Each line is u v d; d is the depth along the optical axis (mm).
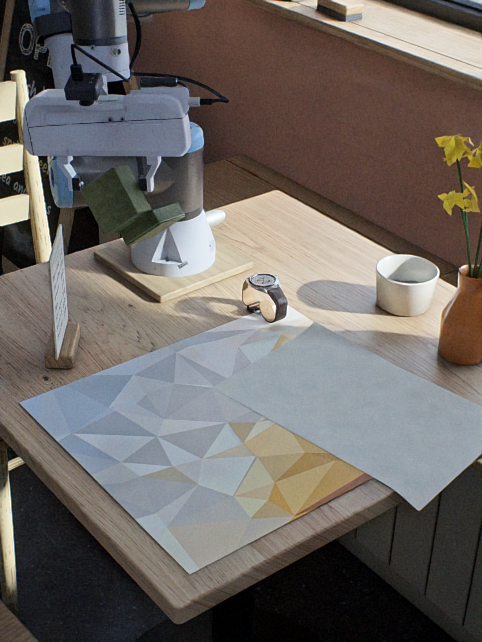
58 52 1499
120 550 1123
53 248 1333
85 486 1206
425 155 2253
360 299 1573
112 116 1284
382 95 2300
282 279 1618
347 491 1208
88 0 1219
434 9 2349
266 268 1646
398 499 1224
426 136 2234
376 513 1207
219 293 1578
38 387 1366
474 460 1294
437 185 2252
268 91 2607
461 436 1298
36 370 1398
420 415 1331
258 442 1279
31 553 2155
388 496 1208
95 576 2105
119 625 2001
